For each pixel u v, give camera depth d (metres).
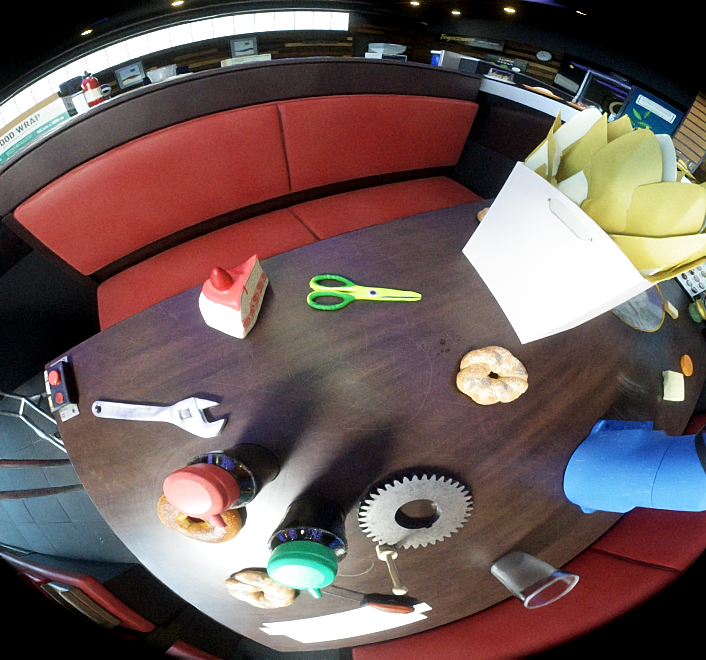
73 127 0.207
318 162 0.670
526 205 0.239
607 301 0.187
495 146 0.723
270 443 0.267
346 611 0.139
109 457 0.234
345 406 0.290
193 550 0.183
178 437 0.261
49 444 0.751
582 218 0.179
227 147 0.489
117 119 0.266
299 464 0.257
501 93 0.476
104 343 0.310
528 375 0.310
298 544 0.123
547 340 0.334
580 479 0.214
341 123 0.546
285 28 1.384
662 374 0.306
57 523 0.481
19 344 0.699
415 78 0.441
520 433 0.274
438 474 0.250
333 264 0.379
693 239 0.085
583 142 0.138
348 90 0.451
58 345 0.903
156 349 0.311
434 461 0.261
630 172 0.110
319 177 0.736
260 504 0.230
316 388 0.299
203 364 0.305
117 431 0.254
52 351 0.901
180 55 1.336
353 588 0.168
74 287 0.731
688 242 0.091
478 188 0.961
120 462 0.234
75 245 0.484
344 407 0.290
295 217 0.816
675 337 0.346
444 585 0.165
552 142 0.163
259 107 0.413
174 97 0.290
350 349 0.321
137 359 0.303
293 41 1.823
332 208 0.835
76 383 0.277
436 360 0.318
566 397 0.295
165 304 0.342
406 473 0.255
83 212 0.420
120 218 0.514
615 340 0.338
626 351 0.328
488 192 0.933
